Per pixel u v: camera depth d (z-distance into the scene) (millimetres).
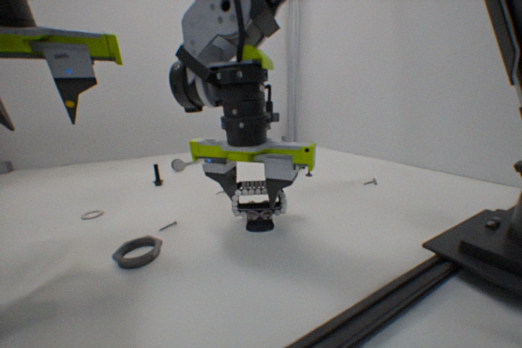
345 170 658
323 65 957
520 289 194
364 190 499
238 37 237
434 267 235
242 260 276
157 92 870
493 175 531
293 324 194
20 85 687
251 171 666
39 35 207
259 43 276
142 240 304
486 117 526
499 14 202
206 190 517
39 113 724
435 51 595
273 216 387
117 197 485
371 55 757
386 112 741
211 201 455
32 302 221
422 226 346
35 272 263
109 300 222
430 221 361
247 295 225
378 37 726
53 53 217
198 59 248
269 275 251
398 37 672
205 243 313
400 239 314
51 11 680
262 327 192
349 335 164
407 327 189
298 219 375
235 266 266
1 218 399
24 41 196
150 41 818
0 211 427
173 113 916
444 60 581
